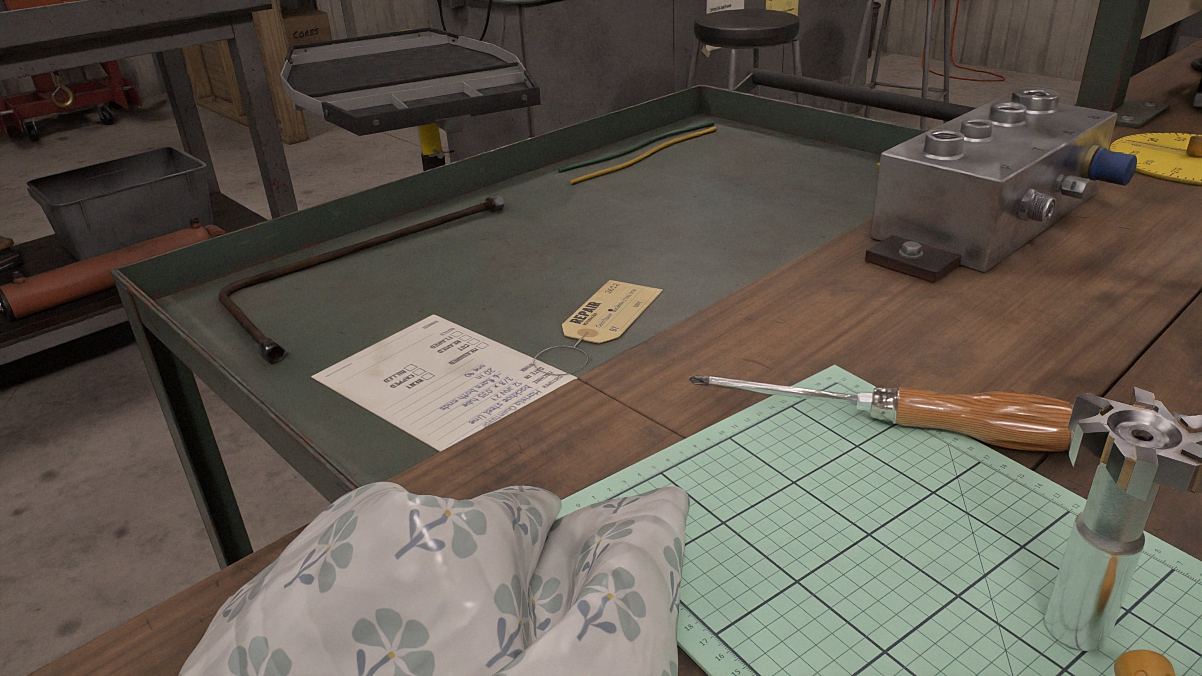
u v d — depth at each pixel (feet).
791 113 4.209
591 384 1.818
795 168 3.832
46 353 8.013
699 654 1.201
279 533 5.779
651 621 1.079
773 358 1.873
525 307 2.819
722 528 1.414
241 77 7.455
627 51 9.617
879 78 15.123
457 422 2.276
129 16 6.537
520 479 1.559
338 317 2.815
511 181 3.845
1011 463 1.523
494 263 3.118
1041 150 2.215
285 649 1.096
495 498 1.220
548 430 1.683
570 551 1.330
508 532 1.146
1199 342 1.854
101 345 8.098
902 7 16.199
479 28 9.061
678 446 1.606
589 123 4.104
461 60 7.077
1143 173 2.708
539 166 3.982
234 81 14.075
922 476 1.503
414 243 3.303
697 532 1.409
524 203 3.610
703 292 2.855
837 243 2.364
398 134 13.481
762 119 4.349
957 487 1.475
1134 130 3.076
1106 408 1.067
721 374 1.827
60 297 7.250
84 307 7.322
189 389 3.195
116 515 6.006
